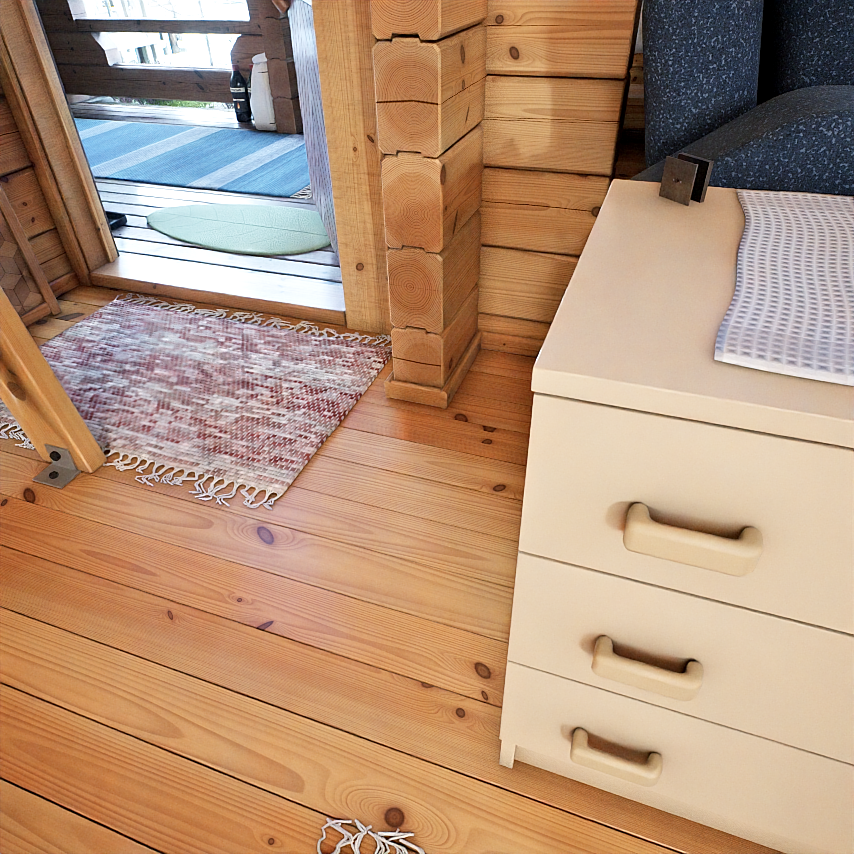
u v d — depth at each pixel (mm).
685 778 607
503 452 1220
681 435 388
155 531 1078
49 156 1649
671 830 702
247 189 2526
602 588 492
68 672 873
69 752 786
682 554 408
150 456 1225
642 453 405
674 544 405
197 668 873
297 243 2060
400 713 816
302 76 1888
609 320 438
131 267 1860
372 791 742
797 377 378
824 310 438
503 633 905
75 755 783
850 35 704
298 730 801
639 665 498
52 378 1116
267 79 3165
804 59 739
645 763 592
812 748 518
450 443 1246
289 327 1635
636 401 382
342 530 1070
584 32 1089
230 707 828
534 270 1374
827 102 644
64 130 1665
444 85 992
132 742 794
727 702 520
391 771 759
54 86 1611
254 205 2365
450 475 1172
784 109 672
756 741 537
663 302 458
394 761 768
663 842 693
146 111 3784
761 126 666
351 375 1435
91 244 1825
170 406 1356
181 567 1014
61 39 3699
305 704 828
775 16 757
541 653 569
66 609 956
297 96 3183
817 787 546
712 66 743
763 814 598
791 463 373
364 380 1418
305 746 785
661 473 409
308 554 1029
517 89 1177
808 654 458
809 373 374
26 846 705
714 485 401
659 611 485
